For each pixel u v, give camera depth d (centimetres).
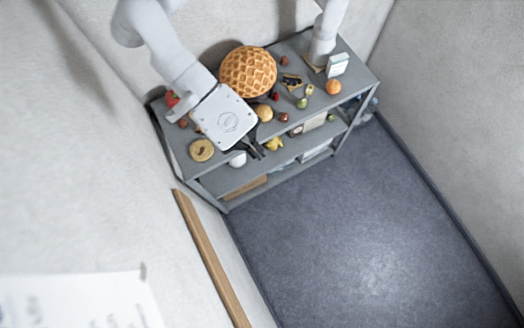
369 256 165.3
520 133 102.9
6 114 25.7
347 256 165.8
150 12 38.3
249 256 167.7
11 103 27.2
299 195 179.7
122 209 43.7
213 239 107.0
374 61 169.7
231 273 105.5
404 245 166.6
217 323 58.6
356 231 170.7
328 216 174.5
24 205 23.0
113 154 51.6
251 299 116.8
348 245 168.0
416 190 178.2
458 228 167.9
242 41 105.7
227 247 130.2
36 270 20.7
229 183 135.1
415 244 166.5
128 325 29.0
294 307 157.0
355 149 189.4
